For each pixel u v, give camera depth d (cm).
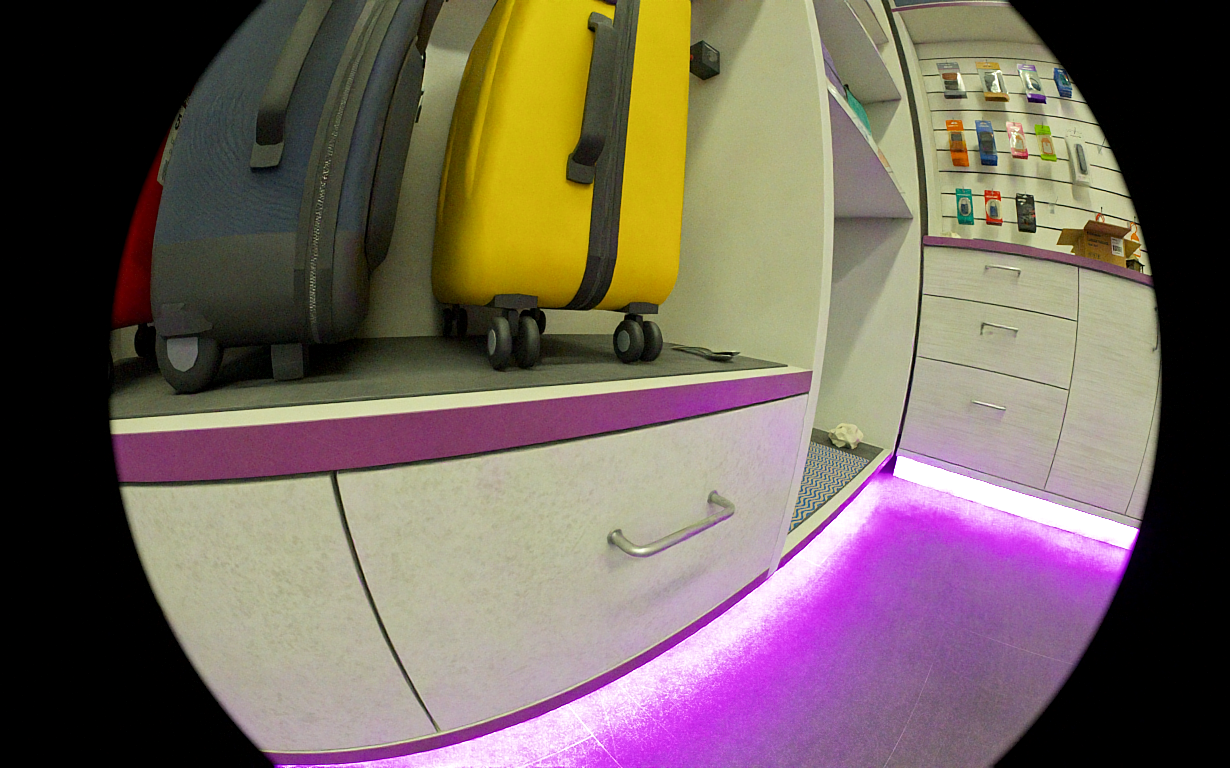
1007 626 36.0
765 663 45.5
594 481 27.2
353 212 18.1
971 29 64.8
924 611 49.6
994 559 58.3
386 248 29.7
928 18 75.6
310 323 18.1
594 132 25.4
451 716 21.5
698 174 60.8
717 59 52.2
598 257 30.7
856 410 120.8
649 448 30.2
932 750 19.9
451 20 41.2
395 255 49.4
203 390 13.7
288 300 16.4
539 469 24.0
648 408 29.0
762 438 41.9
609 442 27.4
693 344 65.3
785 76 43.5
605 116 25.6
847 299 120.8
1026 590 42.7
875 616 52.0
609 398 26.4
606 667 33.1
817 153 42.7
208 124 7.9
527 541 24.3
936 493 100.4
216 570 9.7
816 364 48.2
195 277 10.9
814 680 40.4
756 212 52.5
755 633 52.5
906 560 67.6
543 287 29.6
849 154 67.7
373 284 48.1
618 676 34.6
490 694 24.0
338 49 12.8
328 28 11.4
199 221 10.1
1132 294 32.7
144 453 6.4
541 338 58.6
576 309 35.2
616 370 33.8
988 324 80.6
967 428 90.3
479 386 23.7
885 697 33.2
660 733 33.6
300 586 13.9
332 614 15.3
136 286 8.8
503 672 24.6
